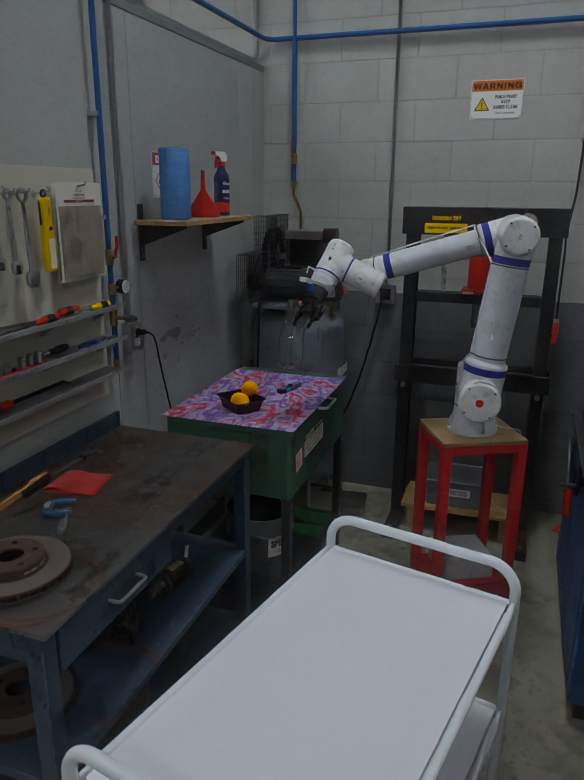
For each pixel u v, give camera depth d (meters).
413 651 1.358
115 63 2.352
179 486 2.030
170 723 1.172
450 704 1.219
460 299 3.255
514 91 3.234
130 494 1.975
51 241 2.008
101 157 2.271
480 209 3.094
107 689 1.770
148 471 2.136
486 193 3.406
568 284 3.395
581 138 3.197
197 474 2.116
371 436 3.992
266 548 2.711
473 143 3.361
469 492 3.434
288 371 3.254
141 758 1.099
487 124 3.316
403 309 3.353
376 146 3.523
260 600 2.942
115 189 2.430
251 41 3.589
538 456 3.689
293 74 3.518
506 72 3.226
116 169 2.414
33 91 1.986
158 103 2.645
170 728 1.161
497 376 2.424
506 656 1.560
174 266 2.902
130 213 2.538
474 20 3.210
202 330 3.227
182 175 2.525
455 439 2.632
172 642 1.956
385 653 1.352
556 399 3.572
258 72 3.544
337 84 3.502
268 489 2.555
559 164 3.259
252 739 1.139
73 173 2.152
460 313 3.616
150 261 2.710
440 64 3.313
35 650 1.378
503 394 3.659
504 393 3.656
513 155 3.316
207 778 1.063
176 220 2.540
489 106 3.289
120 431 2.485
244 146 3.472
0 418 1.873
